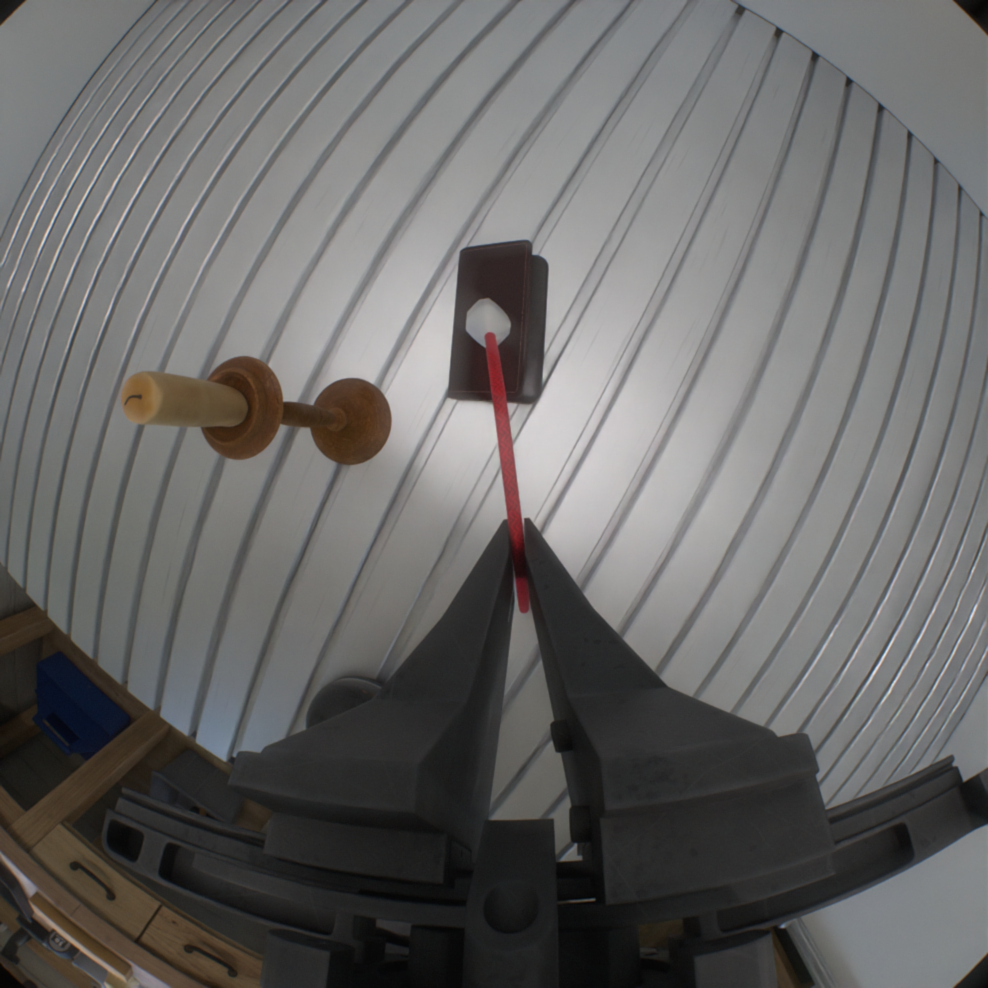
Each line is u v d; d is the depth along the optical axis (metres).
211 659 0.322
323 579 0.299
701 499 0.290
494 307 0.139
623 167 0.258
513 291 0.242
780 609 0.294
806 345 0.269
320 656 0.308
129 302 0.276
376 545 0.307
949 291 0.259
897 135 0.233
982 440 0.270
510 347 0.246
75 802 0.549
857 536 0.285
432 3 0.237
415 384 0.281
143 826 0.054
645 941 1.349
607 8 0.233
